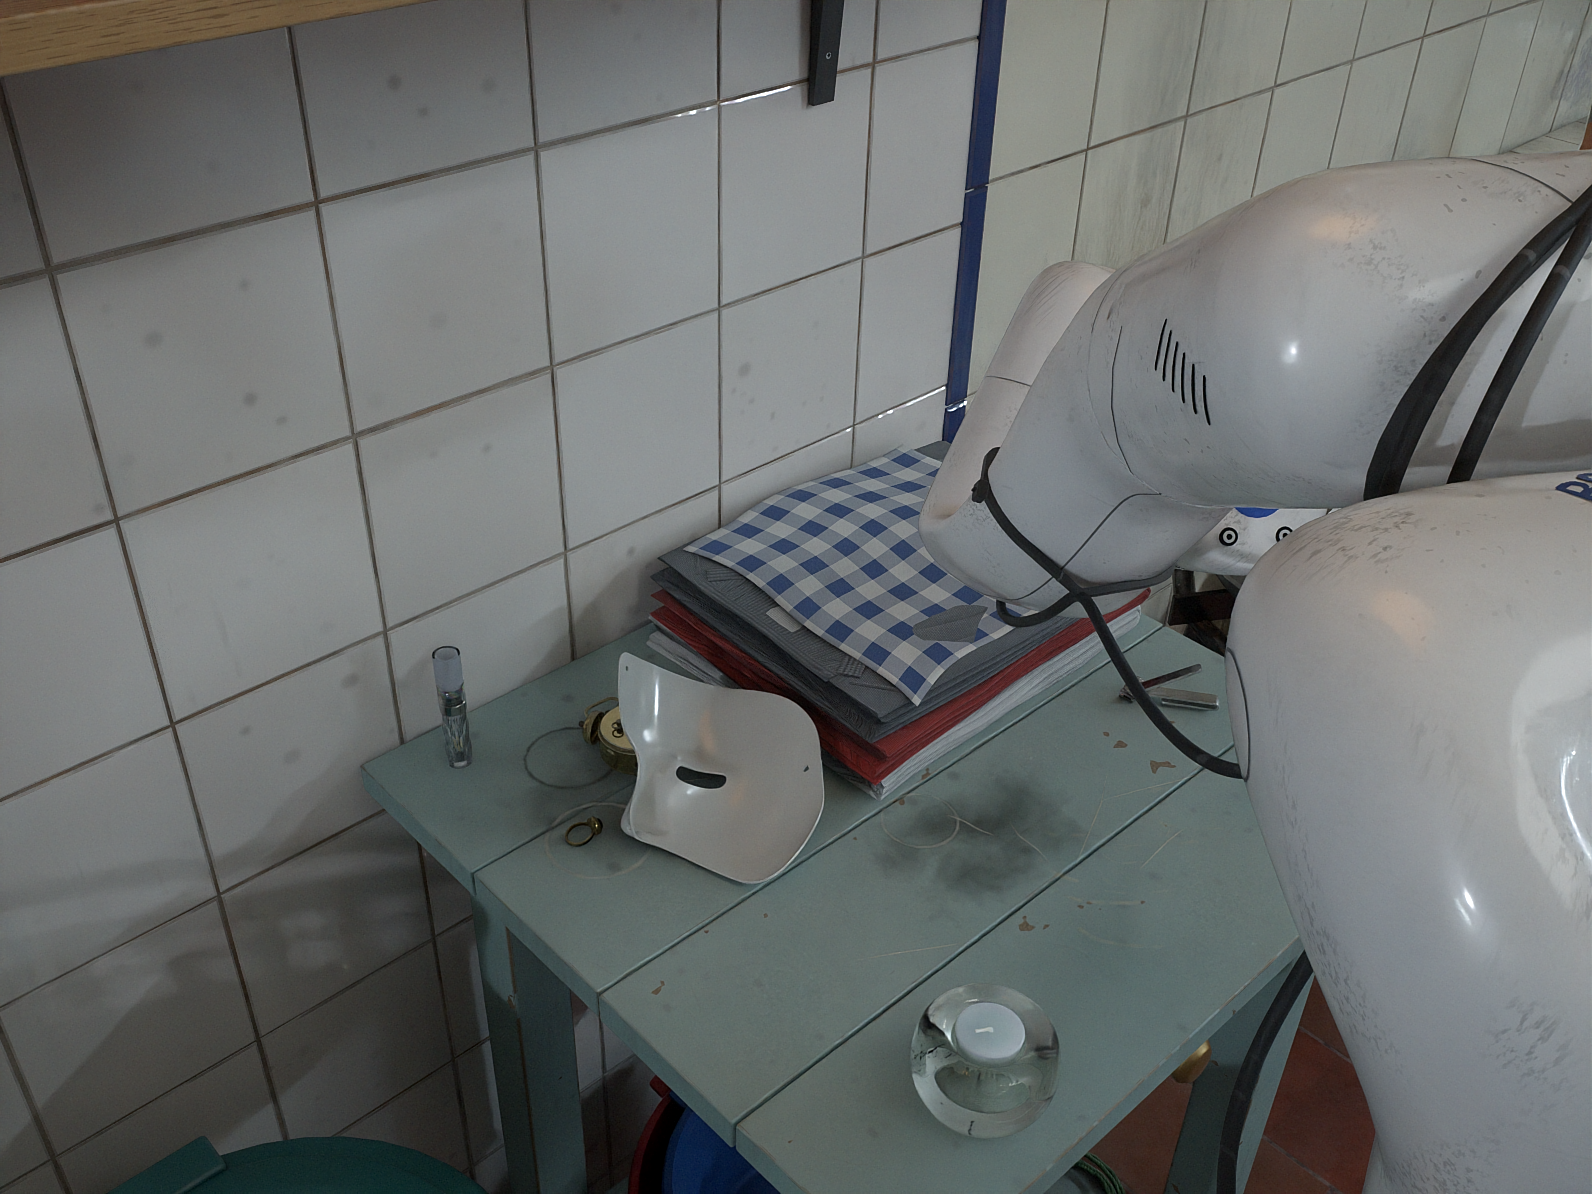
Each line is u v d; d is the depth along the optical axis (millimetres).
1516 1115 250
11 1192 1042
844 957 947
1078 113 1338
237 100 819
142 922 1018
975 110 1237
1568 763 253
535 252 999
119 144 787
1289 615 275
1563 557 269
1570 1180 251
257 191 849
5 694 878
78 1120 1056
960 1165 828
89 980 1010
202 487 907
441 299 965
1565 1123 246
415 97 890
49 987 990
